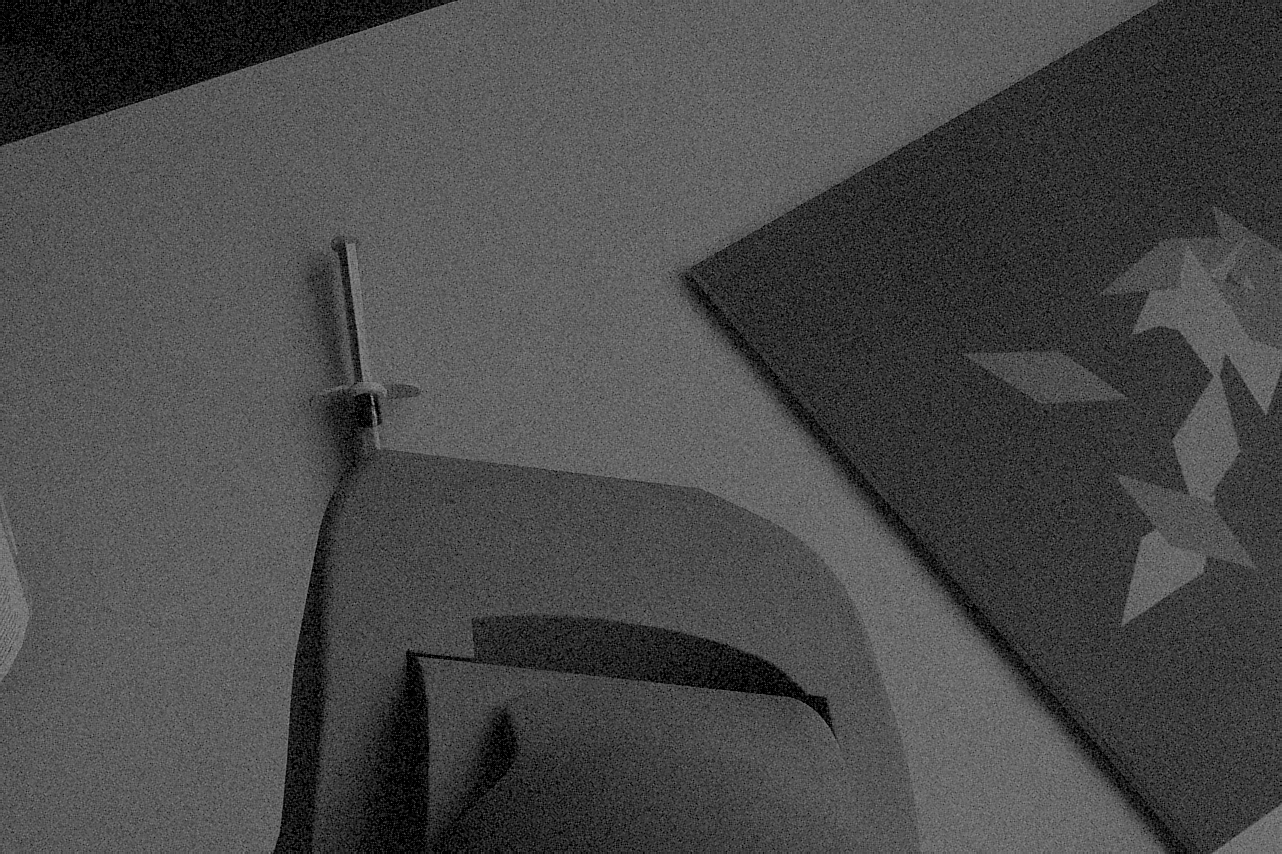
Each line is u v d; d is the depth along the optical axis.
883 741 0.381
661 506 0.433
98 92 1.668
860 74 0.739
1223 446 0.675
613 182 0.717
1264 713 0.637
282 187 0.712
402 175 0.715
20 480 0.663
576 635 0.392
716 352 0.690
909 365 0.684
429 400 0.679
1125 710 0.636
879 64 0.741
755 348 0.689
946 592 0.656
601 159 0.721
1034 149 0.721
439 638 0.379
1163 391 0.683
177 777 0.623
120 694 0.634
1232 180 0.718
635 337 0.691
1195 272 0.702
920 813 0.626
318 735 0.359
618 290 0.699
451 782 0.347
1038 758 0.634
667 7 0.749
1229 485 0.669
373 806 0.355
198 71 1.680
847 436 0.672
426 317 0.692
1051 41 0.748
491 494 0.421
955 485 0.666
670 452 0.674
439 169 0.717
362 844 0.352
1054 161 0.720
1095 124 0.727
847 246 0.703
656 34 0.744
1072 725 0.639
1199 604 0.651
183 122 0.722
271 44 1.693
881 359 0.685
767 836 0.293
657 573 0.404
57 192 0.708
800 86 0.736
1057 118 0.727
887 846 0.370
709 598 0.401
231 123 0.722
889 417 0.676
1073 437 0.675
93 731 0.629
